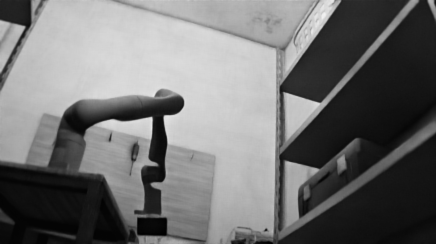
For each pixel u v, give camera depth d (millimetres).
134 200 1997
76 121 1162
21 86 2118
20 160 1905
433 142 794
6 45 2219
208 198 2140
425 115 1304
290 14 2681
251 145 2432
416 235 1198
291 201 2215
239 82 2666
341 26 1460
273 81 2776
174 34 2705
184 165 2196
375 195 1027
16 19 1535
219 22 2799
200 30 2807
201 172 2208
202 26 2835
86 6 2585
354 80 1184
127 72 2412
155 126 1569
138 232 1545
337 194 1090
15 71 2152
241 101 2586
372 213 1132
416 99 1228
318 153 1557
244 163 2349
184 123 2356
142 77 2429
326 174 1278
